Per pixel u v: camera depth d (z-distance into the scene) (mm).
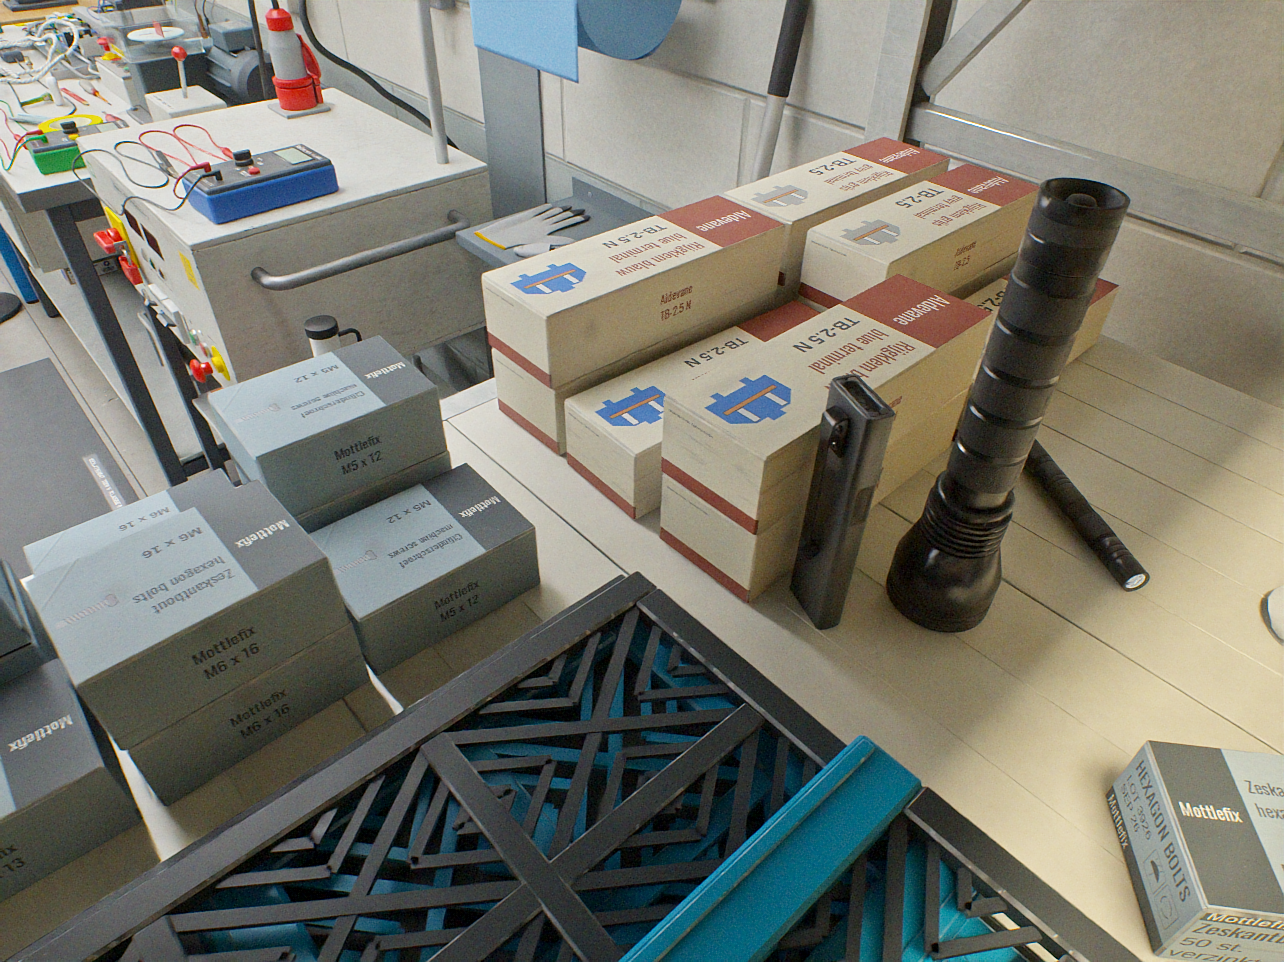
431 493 451
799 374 441
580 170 1405
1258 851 309
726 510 428
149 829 351
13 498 2213
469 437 563
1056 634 445
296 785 336
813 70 988
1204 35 693
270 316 1293
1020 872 290
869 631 443
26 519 2154
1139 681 422
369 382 451
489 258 1279
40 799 314
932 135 743
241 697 357
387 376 456
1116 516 517
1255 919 293
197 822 354
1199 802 323
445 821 331
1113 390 626
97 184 1504
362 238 1331
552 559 478
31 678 354
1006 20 663
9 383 2619
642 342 550
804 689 414
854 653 431
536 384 529
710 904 277
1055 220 312
